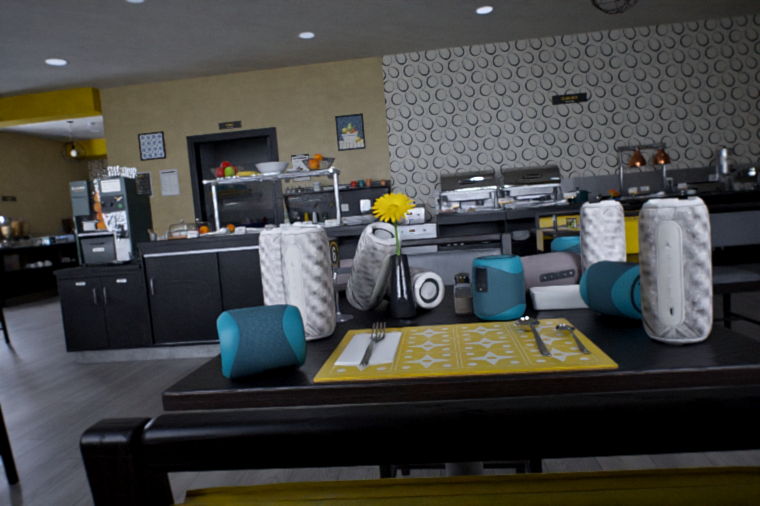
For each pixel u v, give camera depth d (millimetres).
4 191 8532
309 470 1985
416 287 1051
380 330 868
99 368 3773
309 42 5536
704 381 608
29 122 6823
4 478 2114
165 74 6236
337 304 1064
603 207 1049
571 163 6107
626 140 6021
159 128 6588
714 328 767
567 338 762
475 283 948
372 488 286
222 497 292
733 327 3479
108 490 272
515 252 5600
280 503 279
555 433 246
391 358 723
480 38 5865
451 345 777
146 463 268
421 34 5573
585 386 622
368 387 650
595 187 6090
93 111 6531
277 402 665
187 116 6536
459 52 6127
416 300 1055
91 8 4253
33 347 4713
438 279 1072
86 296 3882
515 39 6000
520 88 6092
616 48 5942
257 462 262
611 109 6007
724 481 265
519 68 6073
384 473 1436
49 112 6564
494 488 277
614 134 6029
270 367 692
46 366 3959
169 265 3814
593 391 622
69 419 2753
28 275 8226
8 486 2041
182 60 5773
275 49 5670
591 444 246
